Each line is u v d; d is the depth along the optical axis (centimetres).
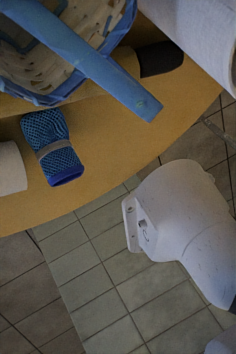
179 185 80.7
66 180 64.7
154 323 139.7
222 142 208.4
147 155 79.9
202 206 77.9
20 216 76.4
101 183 79.5
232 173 226.4
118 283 150.3
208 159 211.9
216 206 78.6
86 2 52.5
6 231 77.2
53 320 241.6
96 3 51.8
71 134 70.0
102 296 149.0
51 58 52.9
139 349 136.4
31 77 52.1
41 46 54.5
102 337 141.2
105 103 69.0
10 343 237.9
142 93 39.8
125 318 142.9
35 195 74.8
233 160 220.2
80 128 70.0
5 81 47.0
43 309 231.7
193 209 77.7
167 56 62.7
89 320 145.4
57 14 54.6
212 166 216.4
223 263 71.1
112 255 156.9
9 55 53.1
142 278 149.2
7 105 57.0
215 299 72.9
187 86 73.8
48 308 233.0
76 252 161.1
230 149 214.0
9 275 204.6
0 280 204.2
